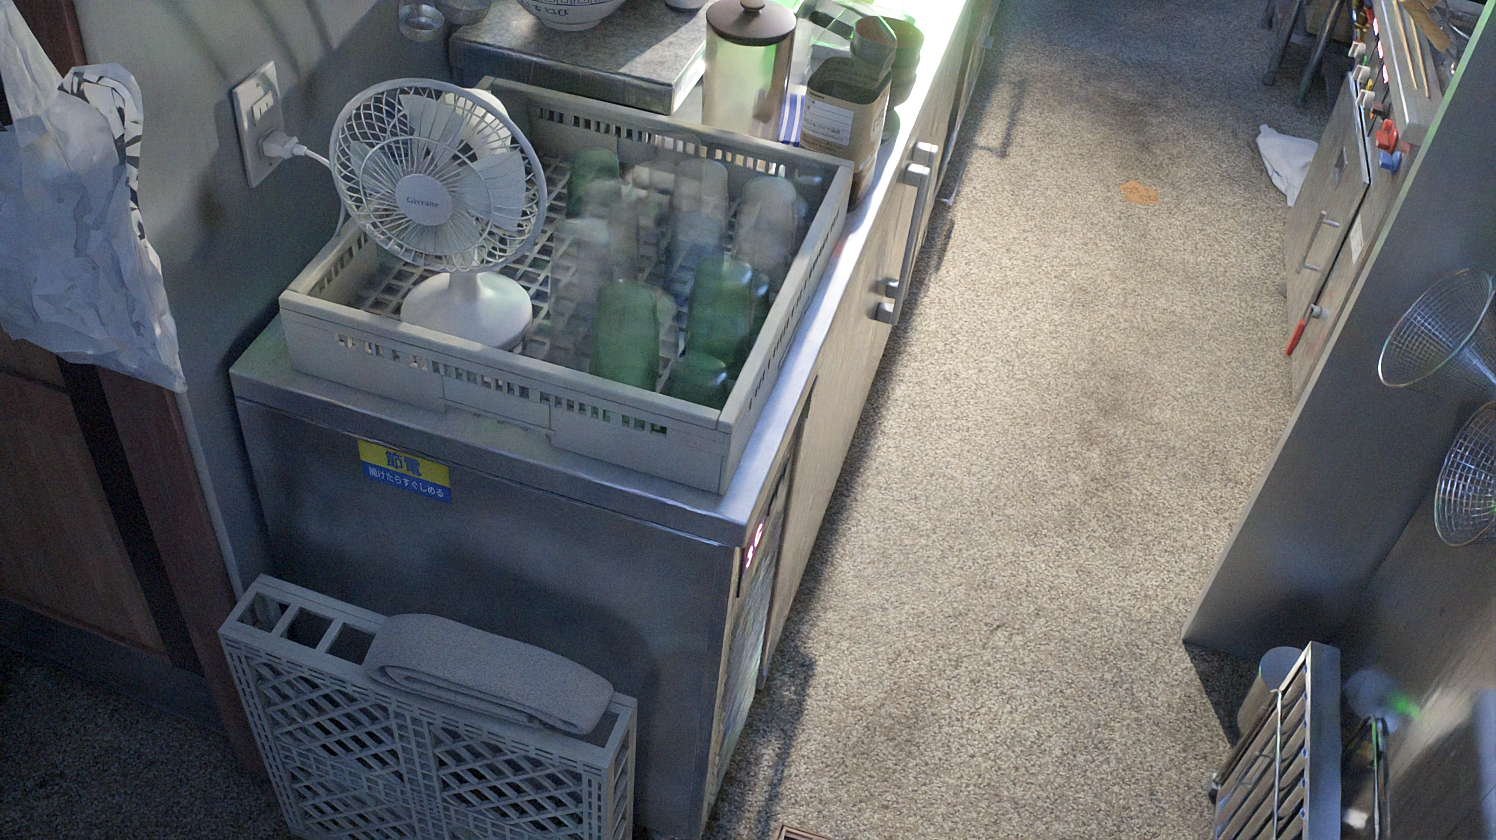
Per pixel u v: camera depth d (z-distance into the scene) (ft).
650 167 5.558
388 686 4.829
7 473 5.444
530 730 4.763
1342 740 6.356
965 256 9.899
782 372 4.820
